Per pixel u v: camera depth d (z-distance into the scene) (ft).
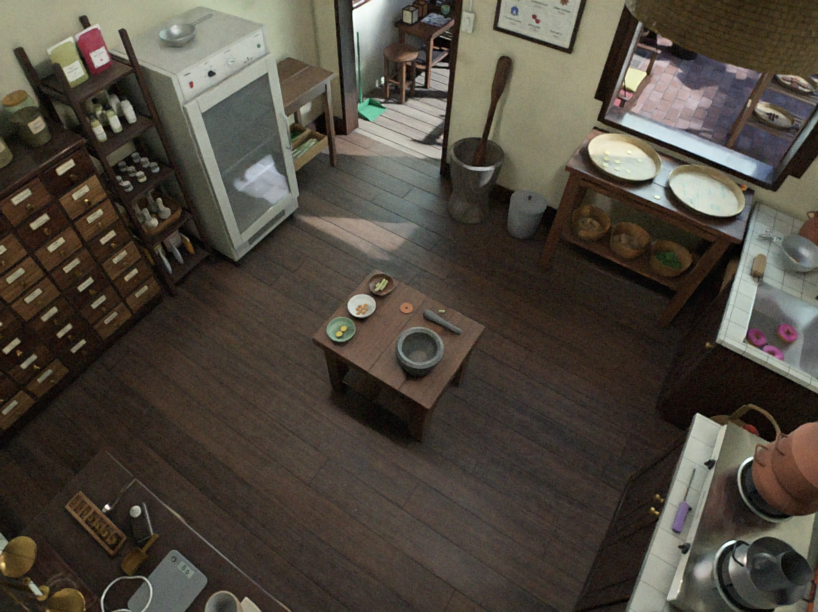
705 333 8.173
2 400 7.806
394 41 15.206
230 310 10.397
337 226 11.912
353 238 11.672
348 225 11.924
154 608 4.803
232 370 9.557
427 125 14.425
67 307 8.308
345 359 7.845
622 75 9.029
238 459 8.524
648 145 9.138
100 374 9.430
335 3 11.127
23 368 8.029
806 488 4.495
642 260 10.119
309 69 11.269
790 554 4.366
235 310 10.400
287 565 7.539
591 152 9.123
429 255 11.396
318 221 11.990
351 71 12.786
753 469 5.152
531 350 9.944
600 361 9.815
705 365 7.549
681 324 10.376
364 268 11.135
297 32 11.579
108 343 9.692
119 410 8.997
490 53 9.944
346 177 12.970
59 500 5.458
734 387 7.494
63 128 7.303
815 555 5.195
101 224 8.064
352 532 7.859
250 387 9.351
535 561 7.629
